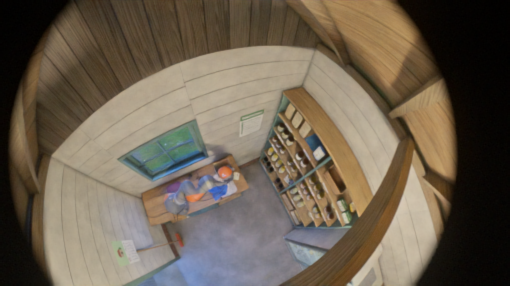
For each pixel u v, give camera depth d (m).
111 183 1.290
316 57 0.967
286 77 1.194
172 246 2.231
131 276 0.791
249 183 2.912
